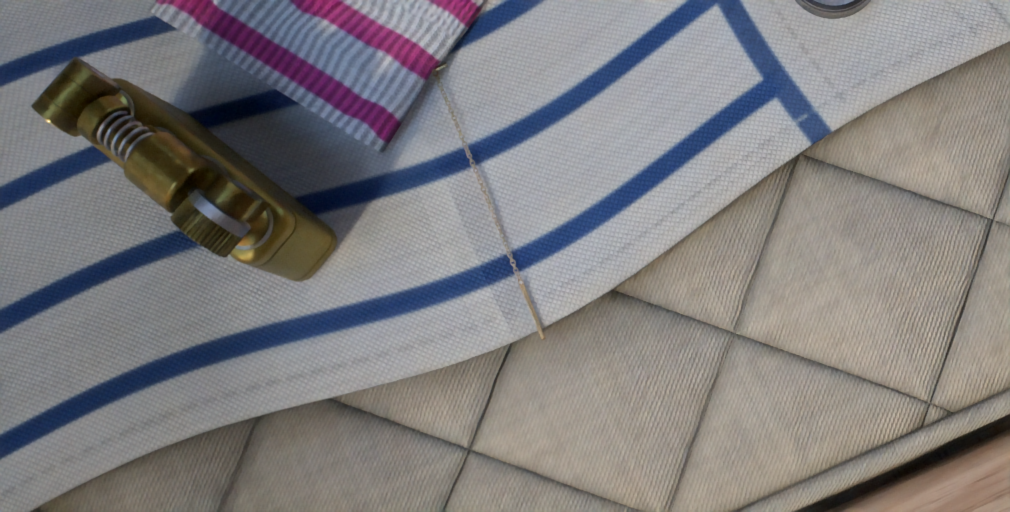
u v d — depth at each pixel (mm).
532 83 378
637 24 380
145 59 378
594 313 375
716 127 374
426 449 370
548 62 379
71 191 374
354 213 372
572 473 369
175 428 362
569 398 370
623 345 372
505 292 368
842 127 383
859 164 382
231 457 369
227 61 379
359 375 364
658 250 369
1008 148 382
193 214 317
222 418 363
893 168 381
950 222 379
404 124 376
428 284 368
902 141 381
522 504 367
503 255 369
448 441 371
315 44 372
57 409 363
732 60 378
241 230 322
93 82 325
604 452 369
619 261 369
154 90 377
